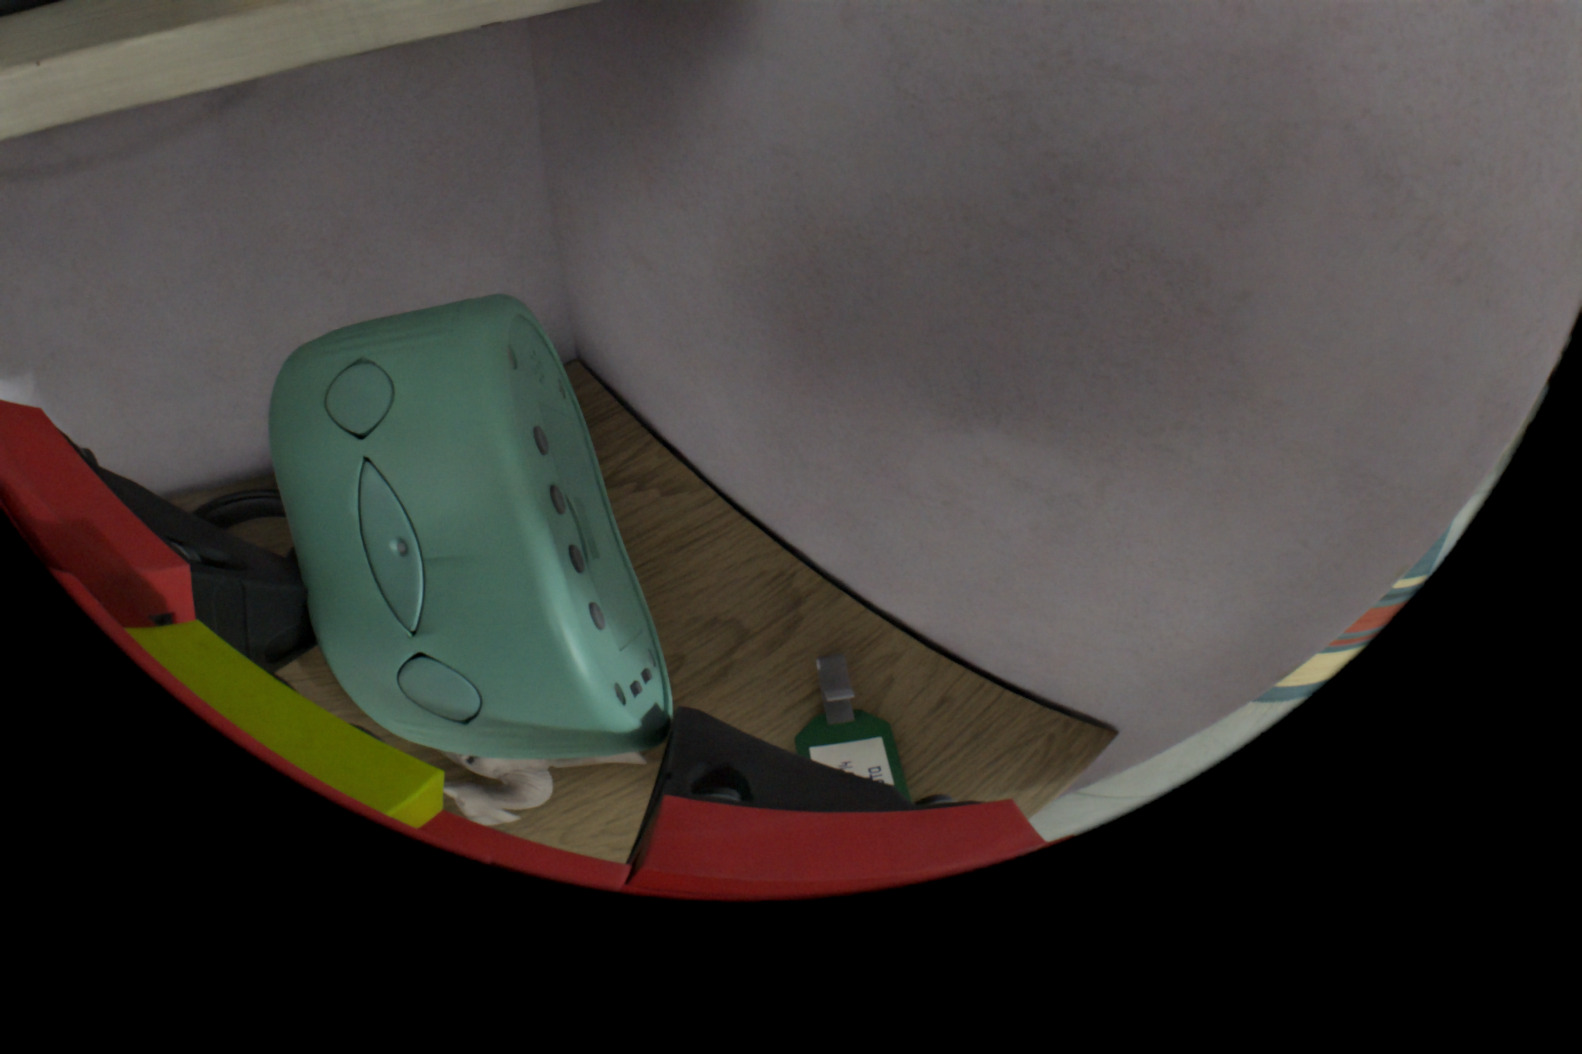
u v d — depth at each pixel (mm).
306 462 85
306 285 403
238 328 366
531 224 528
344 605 68
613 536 124
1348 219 135
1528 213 81
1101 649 197
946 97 240
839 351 307
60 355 255
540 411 117
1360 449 120
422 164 457
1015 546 238
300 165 394
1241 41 159
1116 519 197
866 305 288
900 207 265
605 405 507
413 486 85
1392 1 122
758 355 358
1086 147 201
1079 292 208
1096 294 203
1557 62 75
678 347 426
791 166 309
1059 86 206
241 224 367
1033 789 142
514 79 497
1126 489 194
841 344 305
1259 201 157
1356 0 130
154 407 312
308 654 217
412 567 76
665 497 416
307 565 73
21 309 234
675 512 403
